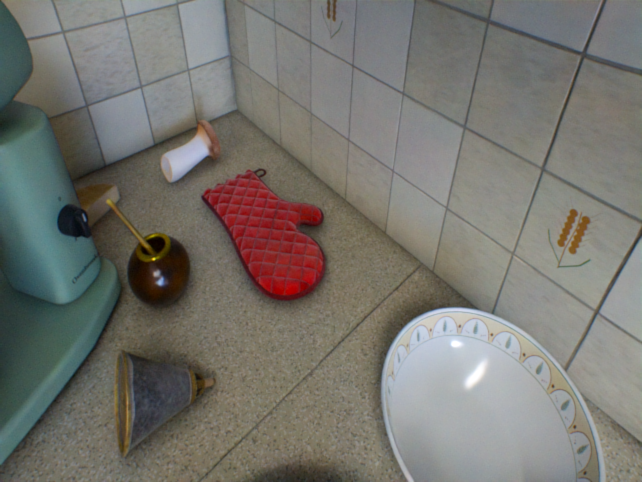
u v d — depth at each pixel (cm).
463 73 54.5
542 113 48.6
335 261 72.8
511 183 54.6
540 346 51.7
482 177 57.6
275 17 81.0
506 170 54.5
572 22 43.4
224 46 97.4
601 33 42.0
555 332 57.3
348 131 75.8
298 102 84.6
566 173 48.9
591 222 48.7
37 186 51.4
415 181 67.2
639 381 51.2
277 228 73.7
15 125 50.2
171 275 61.2
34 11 71.3
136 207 81.1
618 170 44.8
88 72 79.9
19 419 50.4
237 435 53.0
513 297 60.6
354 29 66.5
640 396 51.8
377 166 72.9
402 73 61.9
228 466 50.6
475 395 55.5
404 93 63.1
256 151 94.7
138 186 85.3
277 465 50.8
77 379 57.7
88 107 82.4
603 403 55.7
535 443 50.4
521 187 53.7
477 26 51.0
